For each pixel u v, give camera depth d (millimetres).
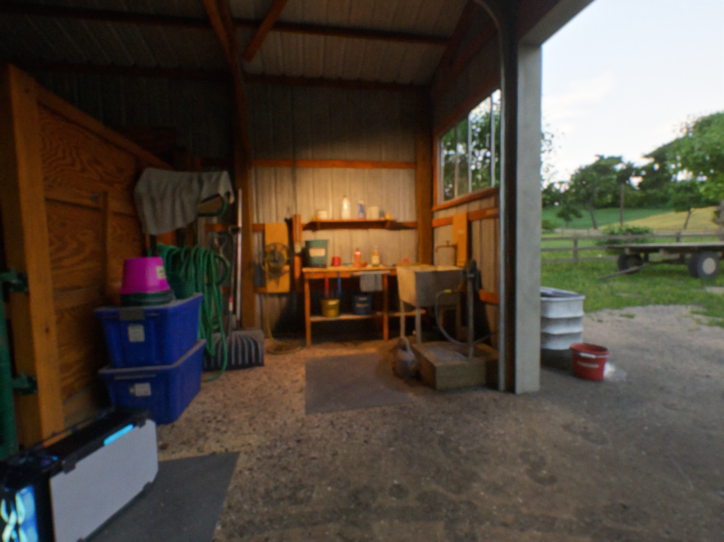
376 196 3967
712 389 2239
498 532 1171
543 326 2734
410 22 3172
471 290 2455
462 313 3312
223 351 2805
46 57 3253
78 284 1943
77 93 3377
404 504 1309
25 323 1514
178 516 1277
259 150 3705
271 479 1473
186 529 1216
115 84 3419
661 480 1404
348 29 3172
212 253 2820
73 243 1913
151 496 1385
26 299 1509
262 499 1356
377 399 2214
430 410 2053
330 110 3812
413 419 1943
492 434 1777
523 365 2243
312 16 3044
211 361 2776
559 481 1414
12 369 1539
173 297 2094
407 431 1820
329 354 3190
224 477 1490
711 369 2582
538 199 2187
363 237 3968
